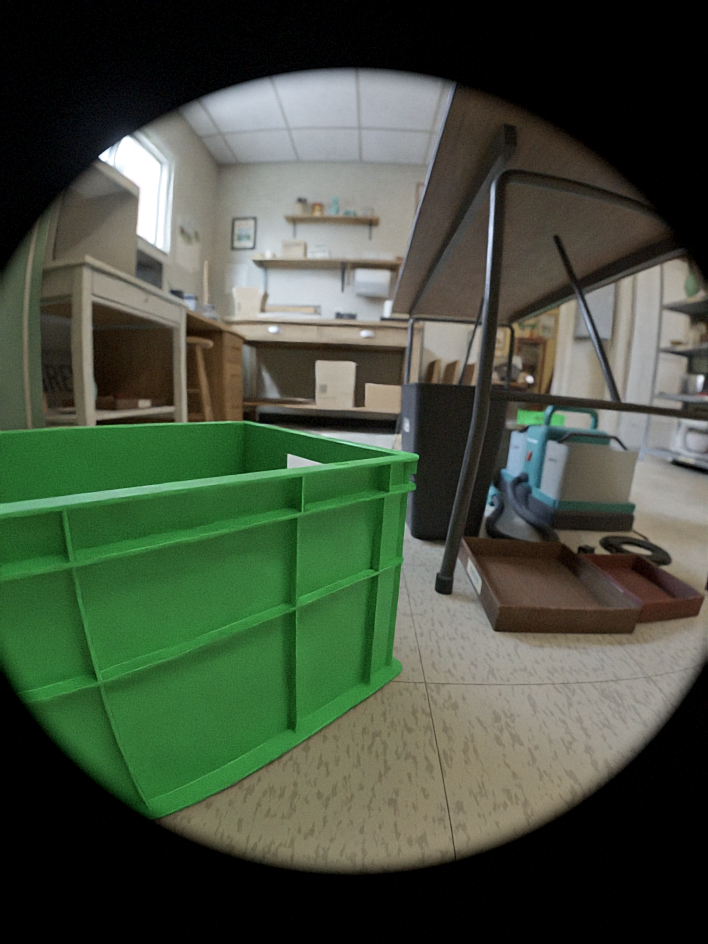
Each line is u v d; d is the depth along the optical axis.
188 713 0.241
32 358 1.014
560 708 0.355
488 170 0.523
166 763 0.234
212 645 0.246
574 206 0.640
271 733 0.303
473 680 0.403
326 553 0.306
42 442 0.416
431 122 2.411
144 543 0.192
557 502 0.907
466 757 0.302
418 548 0.773
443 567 0.595
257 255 3.064
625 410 0.566
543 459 1.028
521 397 0.569
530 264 0.997
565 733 0.321
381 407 2.919
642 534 0.905
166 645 0.221
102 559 0.173
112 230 1.430
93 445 0.460
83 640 0.185
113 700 0.201
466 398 0.724
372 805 0.256
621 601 0.514
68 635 0.179
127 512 0.192
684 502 1.267
